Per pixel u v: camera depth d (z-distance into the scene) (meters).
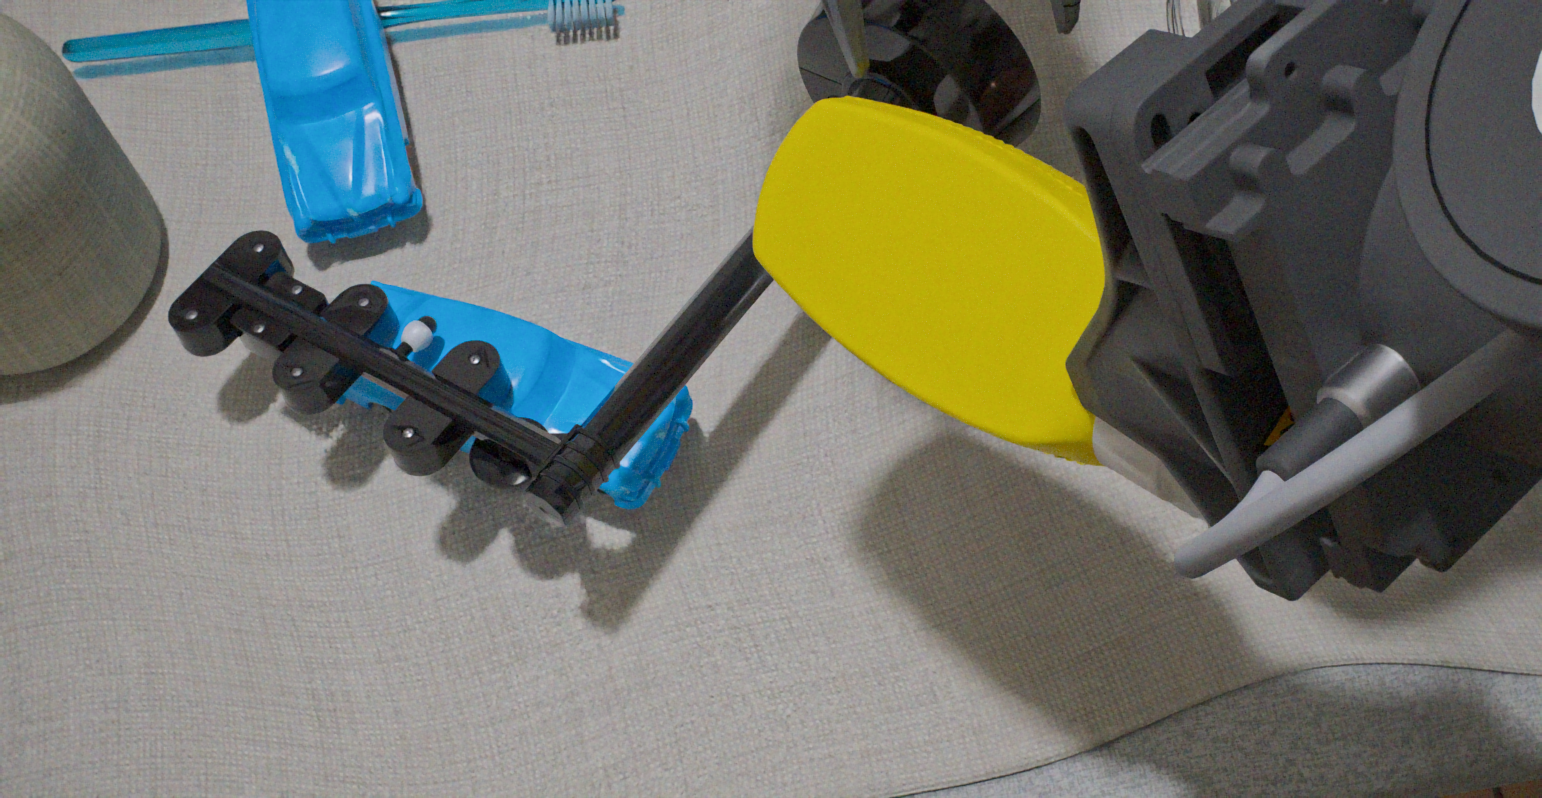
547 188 0.659
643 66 0.676
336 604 0.602
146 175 0.673
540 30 0.686
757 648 0.586
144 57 0.694
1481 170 0.226
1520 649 0.567
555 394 0.591
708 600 0.593
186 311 0.597
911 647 0.582
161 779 0.583
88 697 0.595
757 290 0.576
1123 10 0.668
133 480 0.625
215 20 0.699
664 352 0.560
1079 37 0.665
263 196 0.666
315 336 0.583
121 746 0.588
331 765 0.581
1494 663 0.566
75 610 0.607
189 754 0.586
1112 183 0.325
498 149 0.667
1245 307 0.334
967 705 0.573
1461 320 0.306
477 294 0.643
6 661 0.602
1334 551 0.353
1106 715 0.569
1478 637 0.570
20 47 0.585
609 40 0.682
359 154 0.635
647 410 0.555
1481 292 0.221
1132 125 0.312
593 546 0.604
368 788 0.577
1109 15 0.667
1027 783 0.564
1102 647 0.577
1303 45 0.310
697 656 0.586
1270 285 0.317
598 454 0.547
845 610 0.589
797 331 0.629
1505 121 0.226
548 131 0.667
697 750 0.574
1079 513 0.596
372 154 0.636
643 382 0.556
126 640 0.602
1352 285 0.320
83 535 0.617
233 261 0.606
